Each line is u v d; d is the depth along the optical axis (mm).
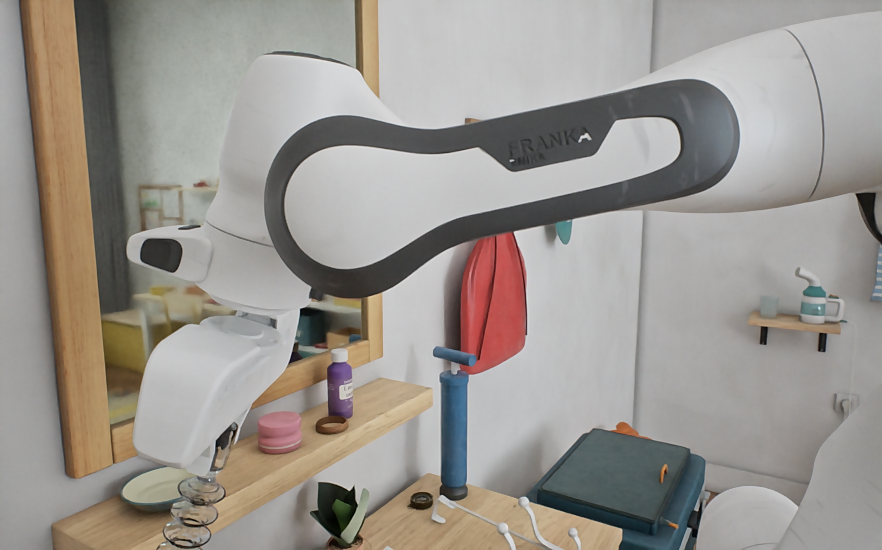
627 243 2776
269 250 414
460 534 1125
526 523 1161
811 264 2652
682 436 3032
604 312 2544
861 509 393
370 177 306
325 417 981
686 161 312
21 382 658
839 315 2525
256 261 414
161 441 379
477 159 311
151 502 730
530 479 1967
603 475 1586
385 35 1149
